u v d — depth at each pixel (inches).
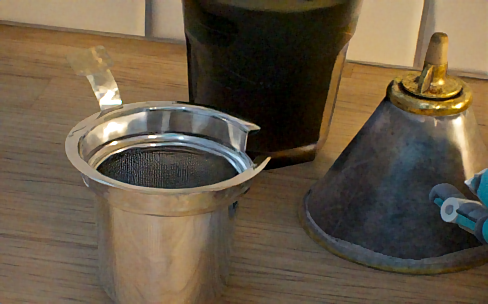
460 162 24.16
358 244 24.72
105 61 23.01
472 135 24.26
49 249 24.73
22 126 28.53
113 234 22.23
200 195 21.16
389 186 24.26
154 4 31.57
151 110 23.15
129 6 31.73
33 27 32.88
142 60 31.37
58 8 32.11
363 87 30.68
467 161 24.24
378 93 30.46
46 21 32.40
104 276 23.25
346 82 30.85
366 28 30.95
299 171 27.44
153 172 23.75
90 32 32.68
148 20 31.95
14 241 24.90
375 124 24.41
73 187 26.57
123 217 21.80
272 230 25.57
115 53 31.63
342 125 29.14
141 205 21.22
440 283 24.33
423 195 24.19
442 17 30.41
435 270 24.52
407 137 23.95
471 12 30.20
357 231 24.69
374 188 24.40
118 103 23.04
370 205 24.49
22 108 29.20
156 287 22.65
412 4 30.34
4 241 24.89
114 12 31.90
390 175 24.21
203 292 23.04
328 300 23.76
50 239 25.01
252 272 24.39
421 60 31.27
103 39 32.23
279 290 23.96
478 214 19.77
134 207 21.29
